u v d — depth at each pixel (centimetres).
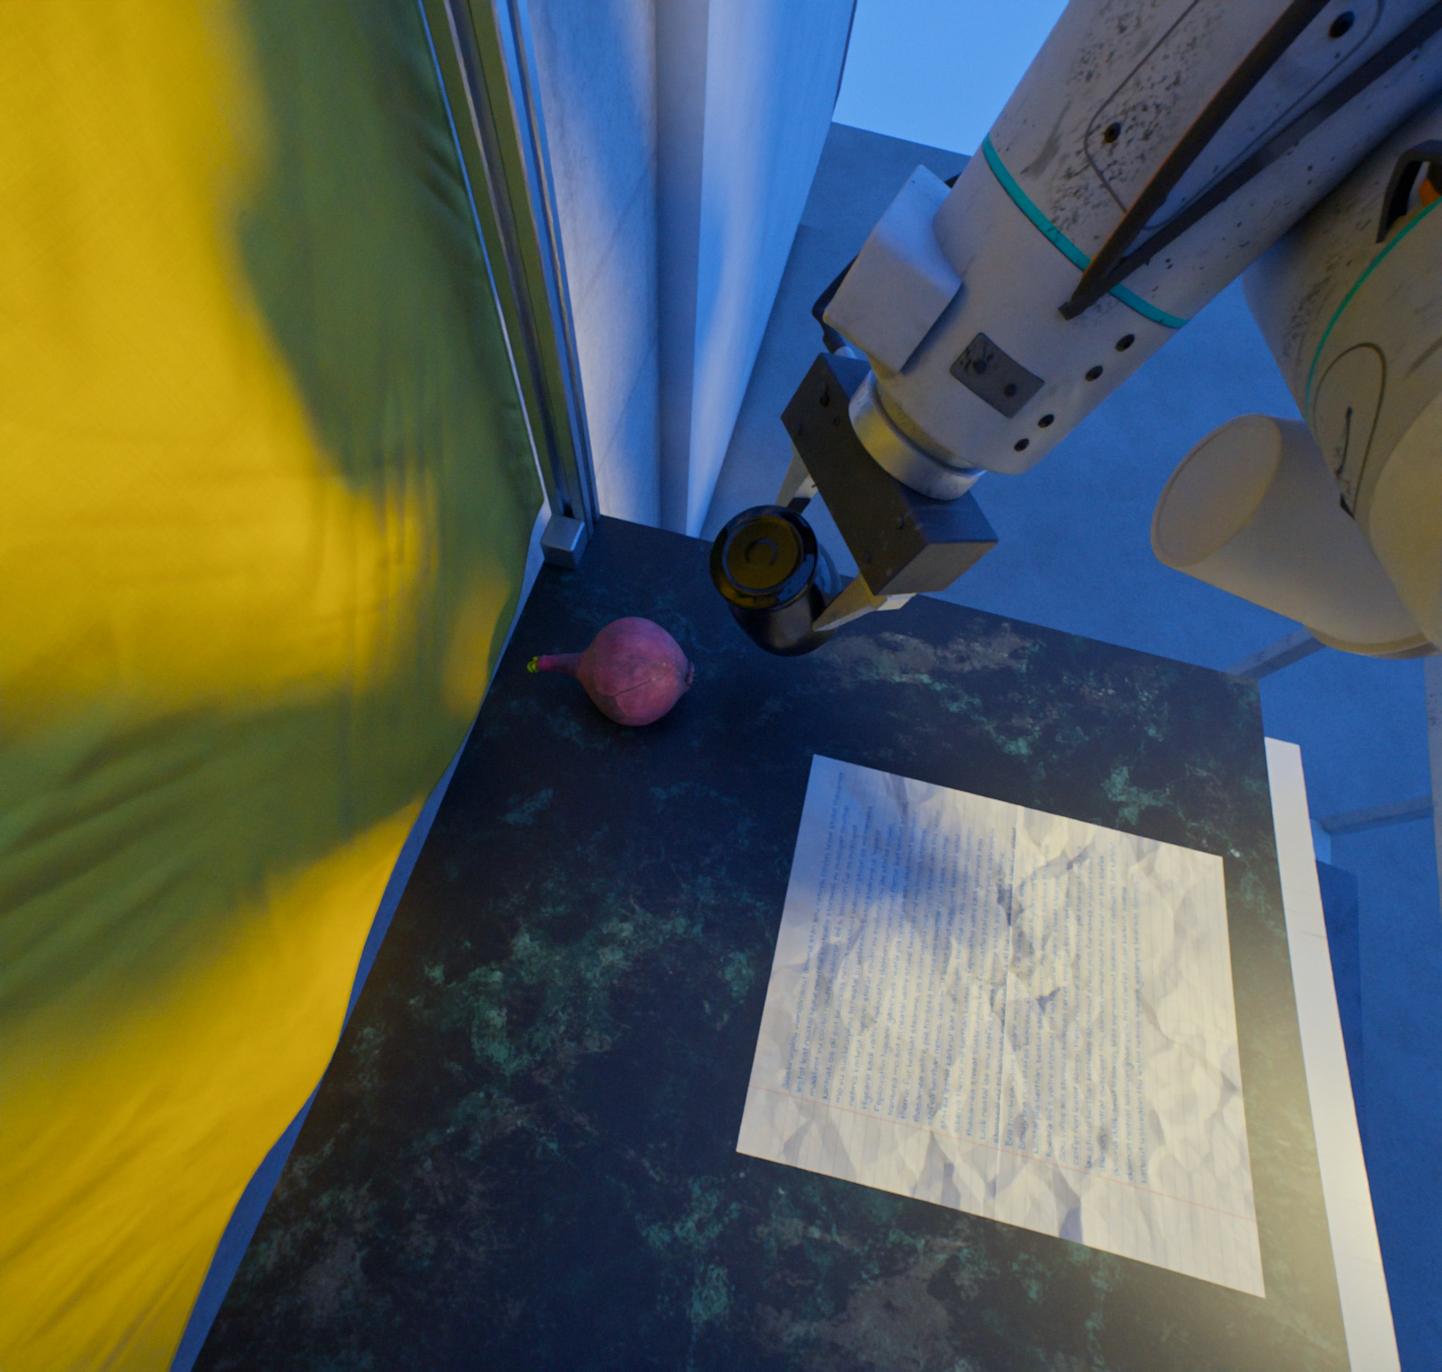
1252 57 15.6
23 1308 23.7
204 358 19.7
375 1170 36.1
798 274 187.1
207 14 18.1
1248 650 150.3
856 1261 36.4
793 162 145.4
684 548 53.9
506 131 27.6
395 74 26.5
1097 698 52.0
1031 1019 42.2
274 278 21.5
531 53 27.1
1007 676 52.0
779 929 42.9
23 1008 19.7
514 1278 34.8
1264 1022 43.5
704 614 51.6
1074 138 19.0
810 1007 41.2
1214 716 52.4
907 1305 35.9
